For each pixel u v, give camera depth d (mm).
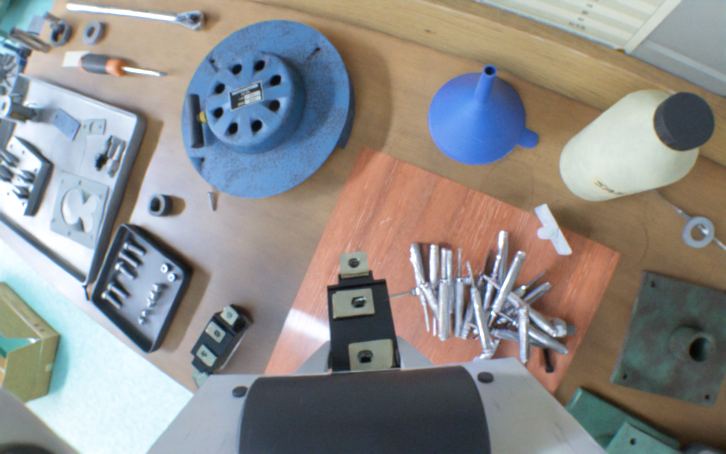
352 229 433
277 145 423
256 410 87
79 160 540
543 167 389
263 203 462
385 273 423
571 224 380
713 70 254
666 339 345
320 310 439
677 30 235
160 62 512
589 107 379
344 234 435
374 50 437
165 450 89
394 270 421
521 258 354
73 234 534
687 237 347
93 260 499
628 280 364
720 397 332
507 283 357
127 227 486
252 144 405
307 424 84
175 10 511
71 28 565
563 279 379
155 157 505
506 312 376
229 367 466
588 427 356
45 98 571
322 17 454
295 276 449
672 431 343
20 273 1798
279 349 449
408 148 423
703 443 333
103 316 520
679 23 228
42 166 545
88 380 1647
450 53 414
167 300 488
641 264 361
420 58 424
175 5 512
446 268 372
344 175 439
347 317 220
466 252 404
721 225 341
